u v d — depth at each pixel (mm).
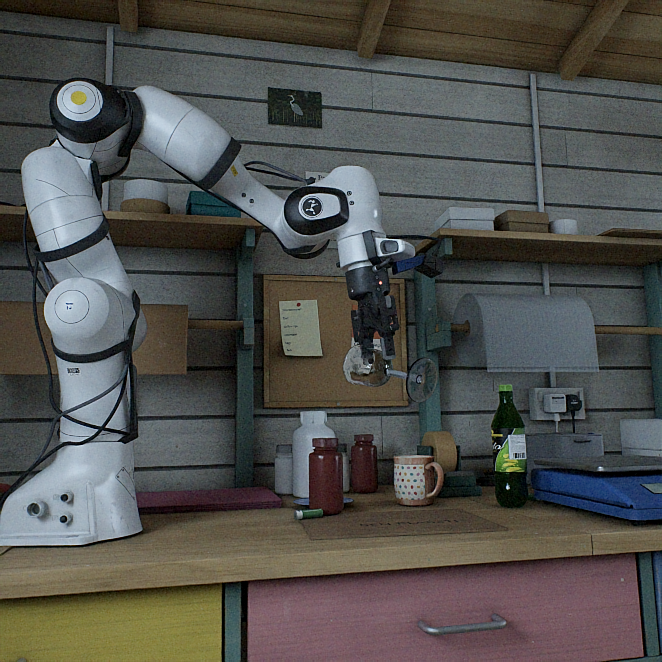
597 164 1887
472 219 1566
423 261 1129
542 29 1757
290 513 1151
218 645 799
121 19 1551
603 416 1776
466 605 876
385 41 1749
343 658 830
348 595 843
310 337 1609
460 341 1712
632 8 1719
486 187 1794
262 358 1588
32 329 1311
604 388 1789
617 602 926
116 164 1095
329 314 1629
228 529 996
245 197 1160
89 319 891
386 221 1713
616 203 1883
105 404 946
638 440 1577
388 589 855
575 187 1859
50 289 1001
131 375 960
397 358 1653
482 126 1819
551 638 896
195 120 1046
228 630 808
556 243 1592
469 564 885
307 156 1688
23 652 751
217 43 1676
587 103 1909
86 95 964
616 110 1929
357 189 1078
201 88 1650
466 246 1604
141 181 1414
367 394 1622
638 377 1818
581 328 1636
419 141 1768
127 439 964
